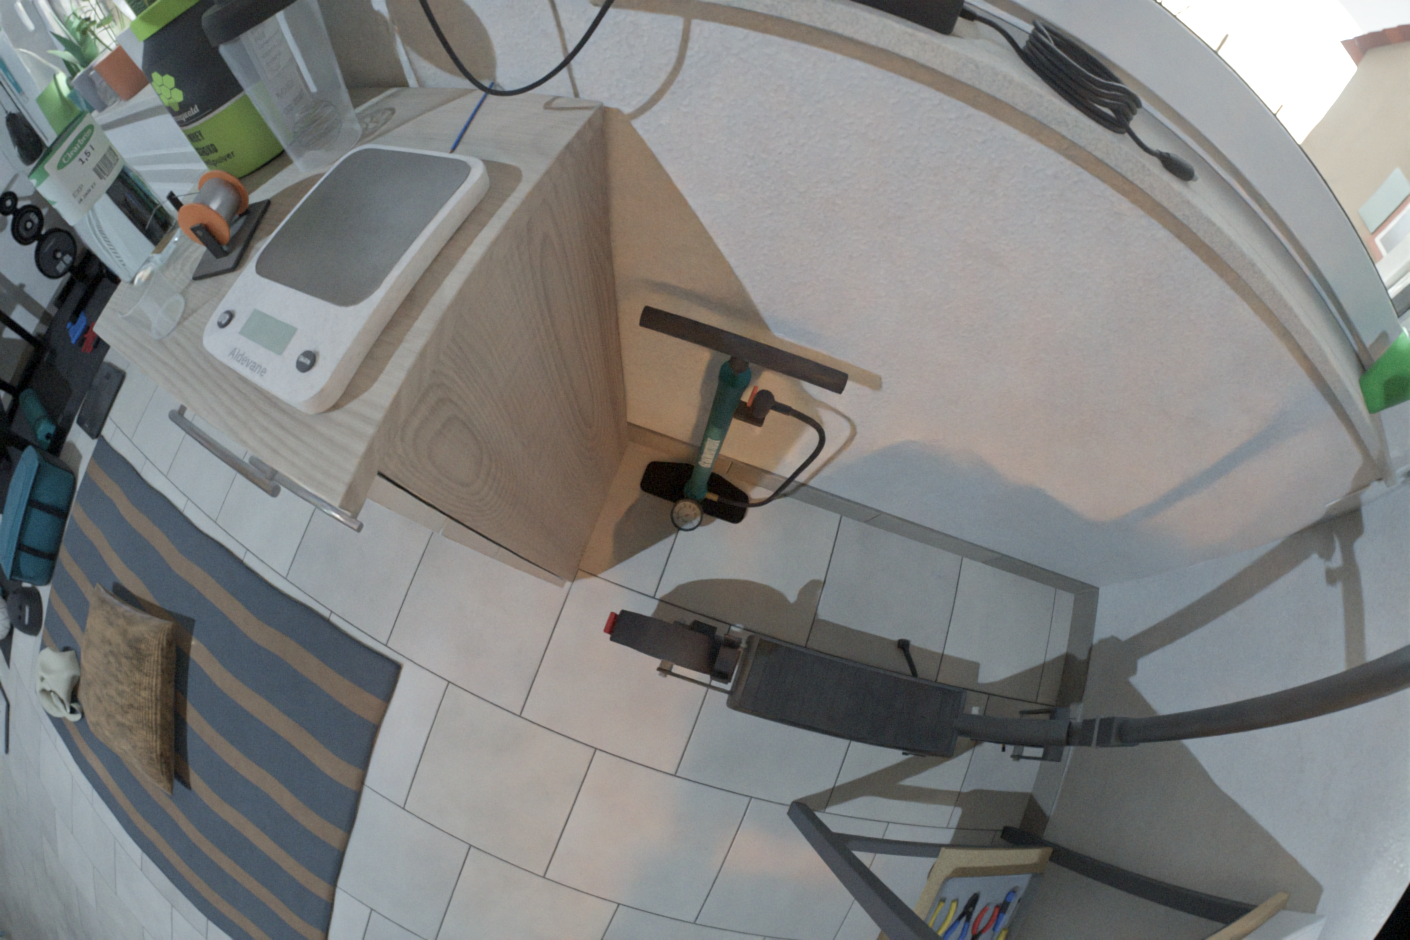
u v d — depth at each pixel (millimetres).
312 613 927
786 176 380
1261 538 420
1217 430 343
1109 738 464
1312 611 263
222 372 254
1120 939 287
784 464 946
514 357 397
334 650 900
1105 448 490
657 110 361
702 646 750
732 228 461
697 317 621
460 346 309
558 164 331
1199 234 193
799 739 883
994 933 502
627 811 822
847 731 762
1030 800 779
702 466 843
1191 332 282
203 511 1009
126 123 488
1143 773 509
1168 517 533
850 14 212
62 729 628
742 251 486
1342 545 227
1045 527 752
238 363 232
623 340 741
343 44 342
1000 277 371
